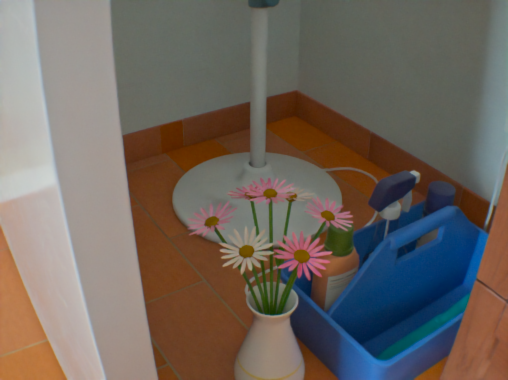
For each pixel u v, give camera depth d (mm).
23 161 430
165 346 917
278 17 1475
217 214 652
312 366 884
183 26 1335
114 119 314
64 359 712
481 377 681
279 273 707
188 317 977
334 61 1452
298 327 915
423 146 1273
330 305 887
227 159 1391
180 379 860
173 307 997
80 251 342
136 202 1278
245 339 743
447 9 1083
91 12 276
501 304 616
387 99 1329
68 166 311
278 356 717
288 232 1154
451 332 826
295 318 911
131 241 361
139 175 1377
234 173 1305
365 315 875
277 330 703
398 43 1239
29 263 693
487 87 1062
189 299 1016
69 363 658
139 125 1398
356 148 1475
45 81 280
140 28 1275
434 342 803
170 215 1236
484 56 1043
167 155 1465
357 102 1425
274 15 1465
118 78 1305
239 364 749
